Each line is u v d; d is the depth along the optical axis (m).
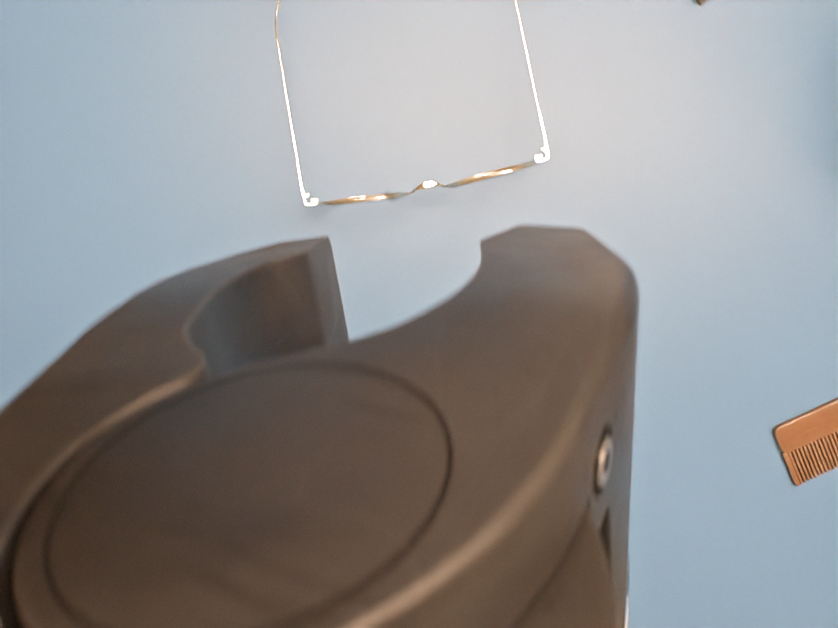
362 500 0.054
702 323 0.372
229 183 0.355
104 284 0.359
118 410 0.072
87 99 0.348
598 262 0.099
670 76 0.355
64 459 0.065
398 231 0.361
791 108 0.359
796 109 0.359
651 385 0.375
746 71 0.356
